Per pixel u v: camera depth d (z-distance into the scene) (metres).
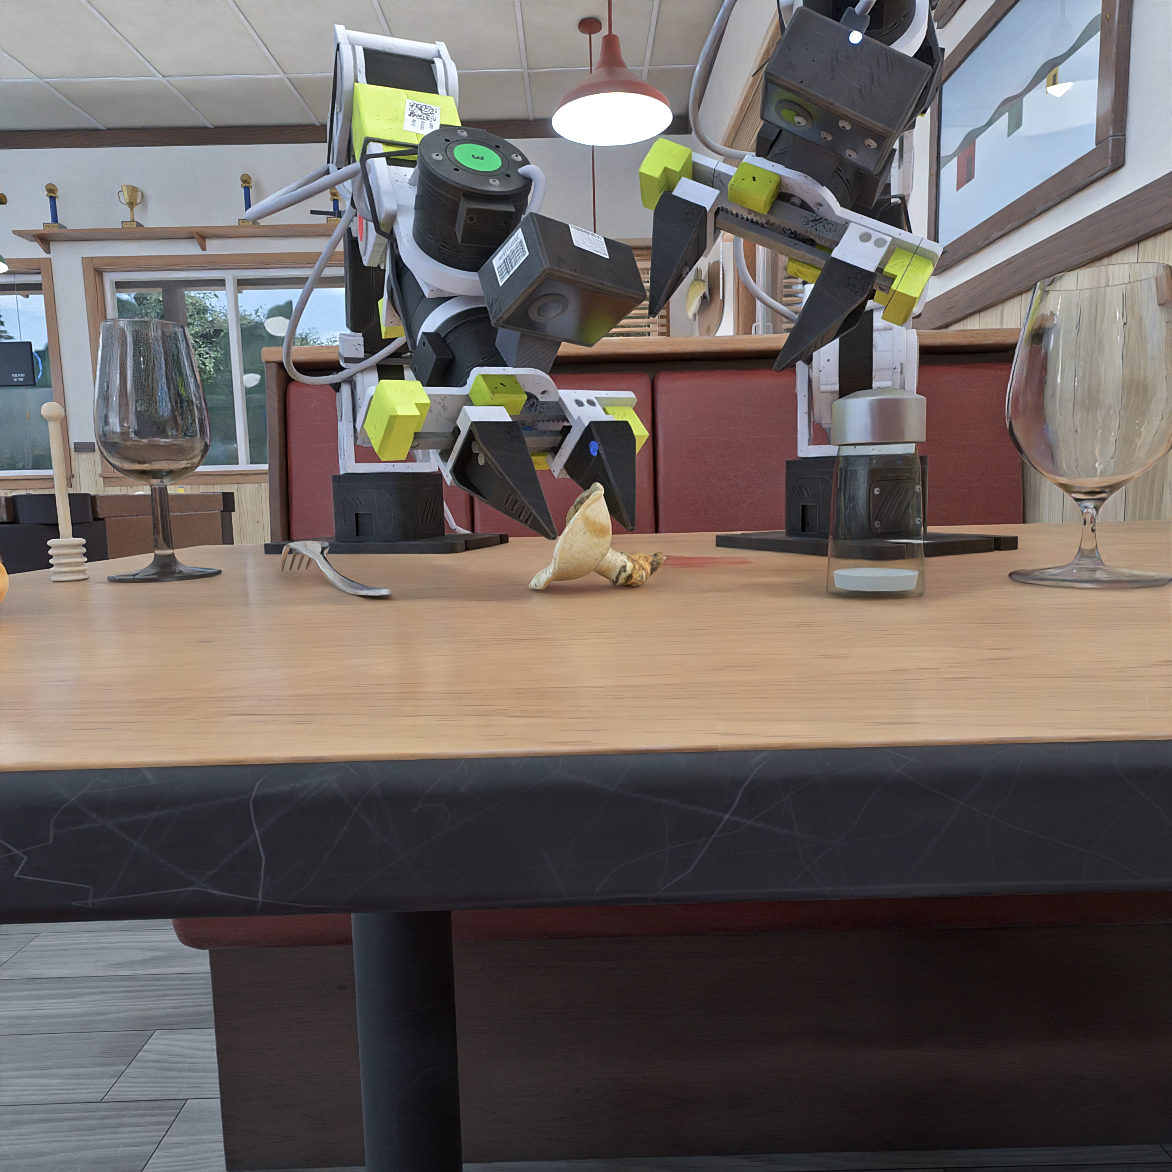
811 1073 0.997
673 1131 1.004
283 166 4.864
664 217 0.445
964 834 0.159
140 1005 1.342
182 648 0.280
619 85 2.045
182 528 3.187
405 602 0.382
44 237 4.820
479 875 0.159
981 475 1.295
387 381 0.386
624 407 0.486
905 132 0.636
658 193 0.465
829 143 0.408
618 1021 0.987
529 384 0.434
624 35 3.959
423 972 0.526
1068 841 0.159
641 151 4.869
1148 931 0.979
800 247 0.453
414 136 0.541
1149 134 1.043
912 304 0.442
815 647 0.253
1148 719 0.170
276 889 0.159
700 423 1.293
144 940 1.538
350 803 0.157
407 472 0.743
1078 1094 1.002
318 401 1.291
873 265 0.424
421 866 0.159
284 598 0.409
